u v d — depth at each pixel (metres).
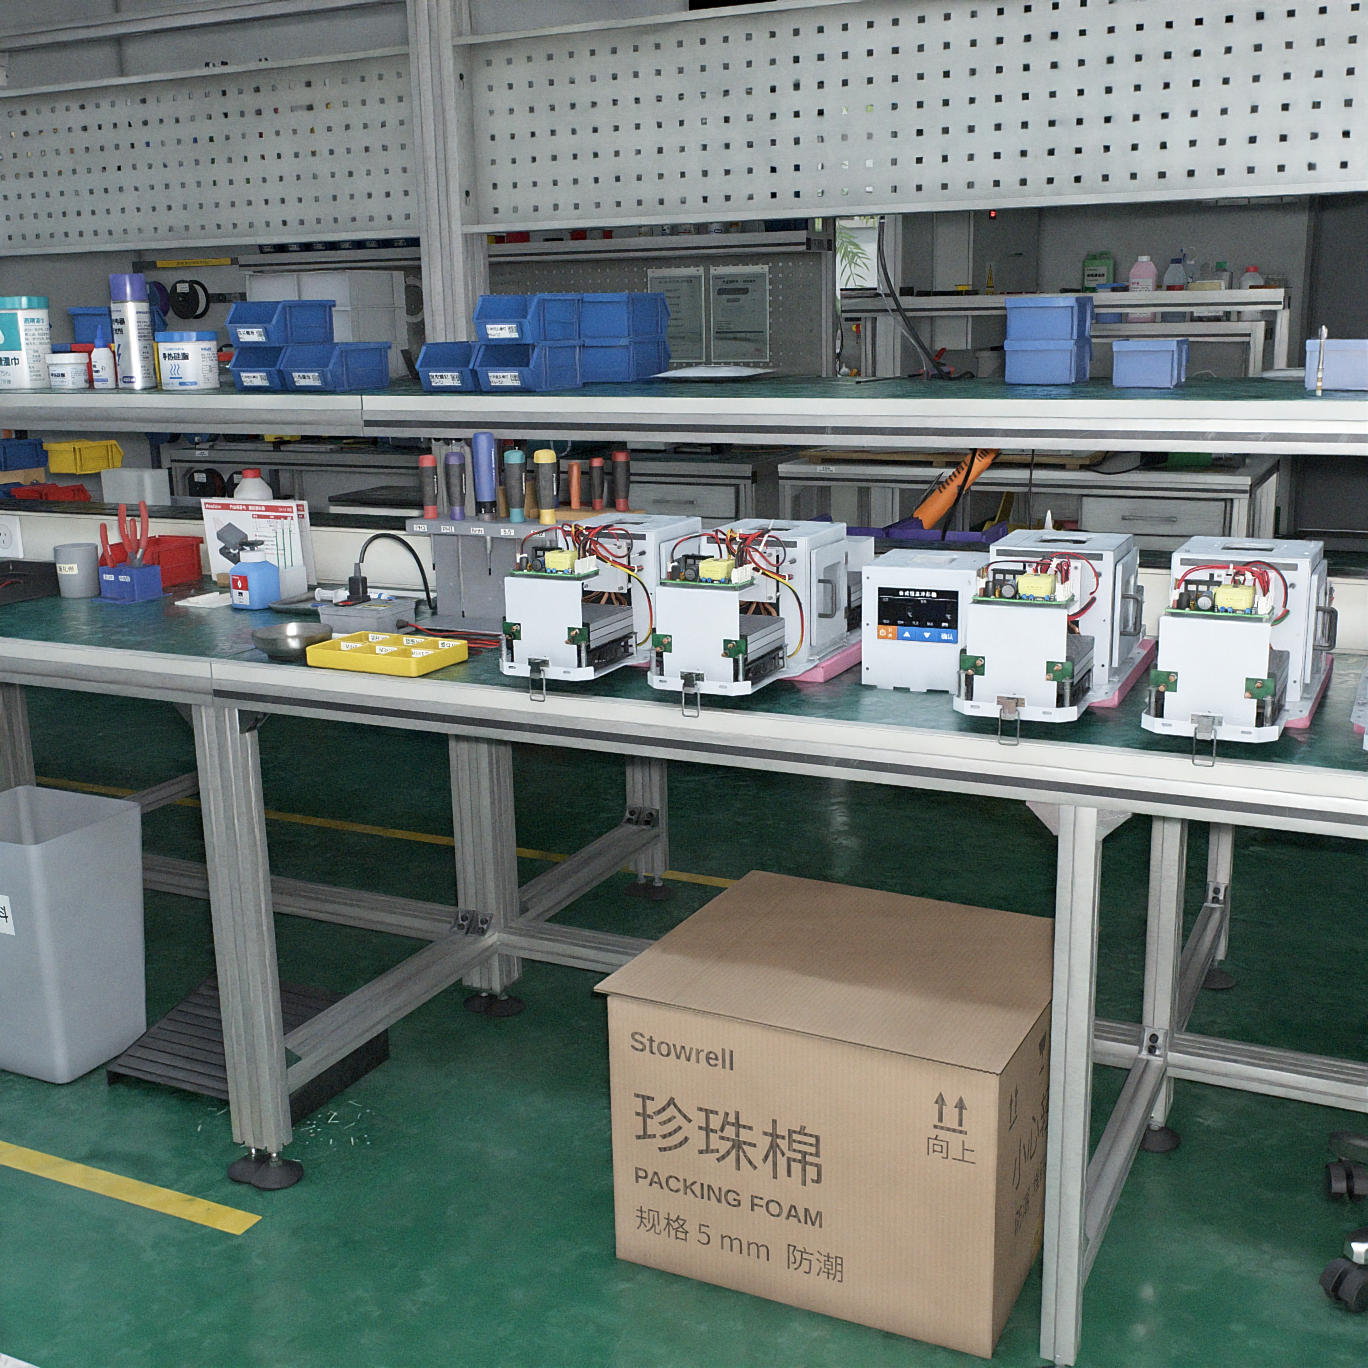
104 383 2.843
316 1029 2.493
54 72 6.341
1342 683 1.937
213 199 2.882
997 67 7.746
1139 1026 2.442
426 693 2.046
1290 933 3.215
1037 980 2.080
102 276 6.649
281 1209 2.302
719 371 2.580
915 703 1.885
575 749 4.671
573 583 1.916
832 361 5.507
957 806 4.068
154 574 2.697
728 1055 2.014
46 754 4.741
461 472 2.335
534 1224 2.251
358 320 2.867
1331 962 3.072
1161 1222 2.222
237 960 2.302
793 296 5.516
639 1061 2.077
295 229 2.817
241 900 2.272
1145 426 1.945
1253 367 5.050
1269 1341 1.965
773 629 1.902
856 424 2.107
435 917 2.952
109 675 2.287
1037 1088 2.064
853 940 2.227
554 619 1.939
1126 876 3.551
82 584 2.722
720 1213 2.074
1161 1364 1.927
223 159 2.853
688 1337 1.997
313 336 2.660
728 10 2.307
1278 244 8.228
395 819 4.062
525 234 5.738
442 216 2.591
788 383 2.502
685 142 2.432
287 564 2.751
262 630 2.243
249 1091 2.350
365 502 3.235
